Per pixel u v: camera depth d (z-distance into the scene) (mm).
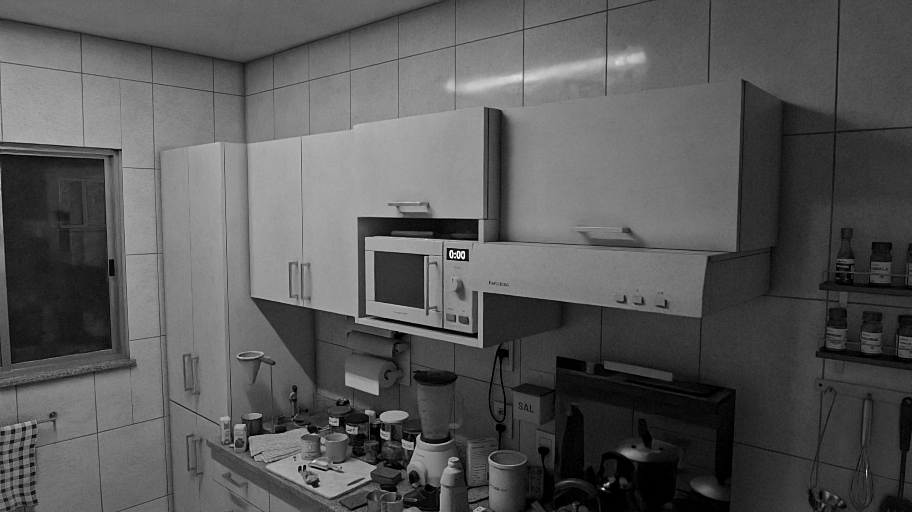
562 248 1392
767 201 1413
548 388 1979
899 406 1352
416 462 2022
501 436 2139
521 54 1992
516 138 1619
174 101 2899
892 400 1357
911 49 1300
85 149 2666
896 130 1328
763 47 1502
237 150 2514
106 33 2588
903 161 1323
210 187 2529
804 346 1479
